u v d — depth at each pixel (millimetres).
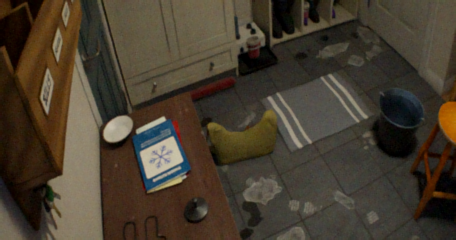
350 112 2134
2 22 381
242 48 2717
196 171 908
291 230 1638
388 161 1811
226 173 1965
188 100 1126
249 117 2268
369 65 2463
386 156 1839
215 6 2235
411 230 1477
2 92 313
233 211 1776
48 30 459
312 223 1643
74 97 875
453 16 1767
